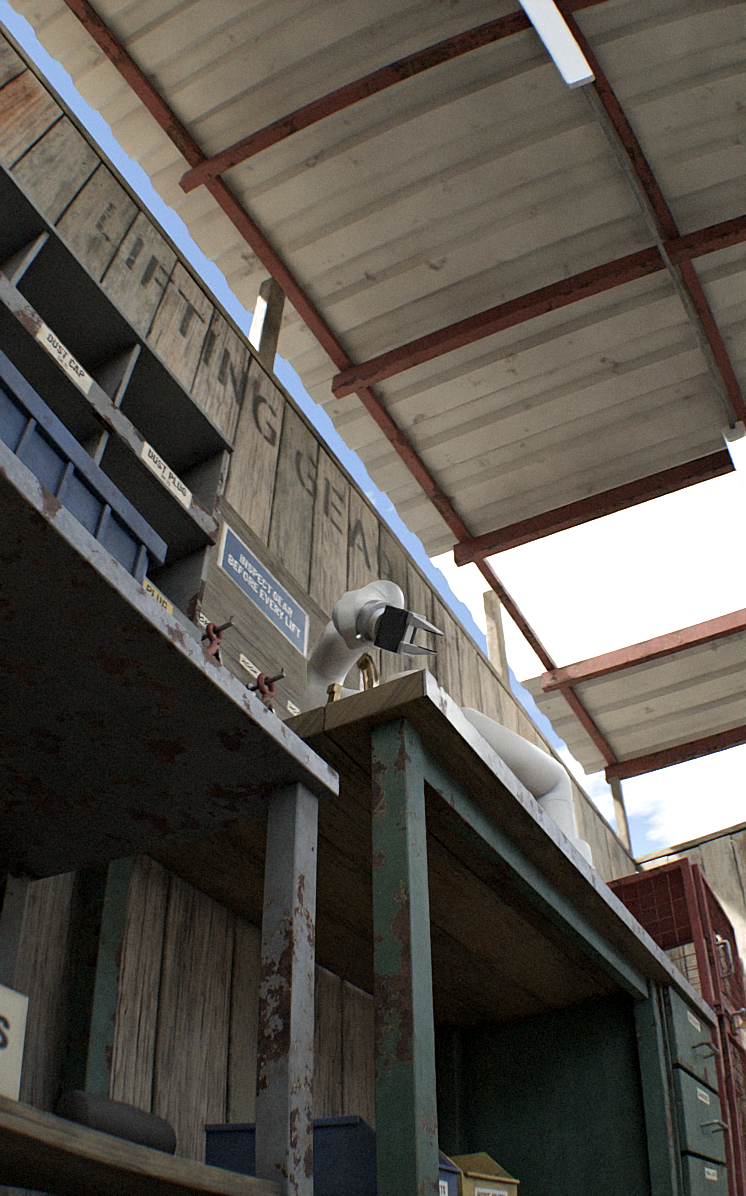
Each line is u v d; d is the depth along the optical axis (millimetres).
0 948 1089
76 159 2104
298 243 3267
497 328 3322
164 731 948
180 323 2360
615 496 3944
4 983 1067
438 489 4067
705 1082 2075
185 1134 1307
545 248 3251
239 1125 1045
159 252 2380
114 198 2235
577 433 3884
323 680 1771
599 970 1927
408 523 4254
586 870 1610
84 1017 1165
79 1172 618
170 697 909
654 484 3871
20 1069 650
